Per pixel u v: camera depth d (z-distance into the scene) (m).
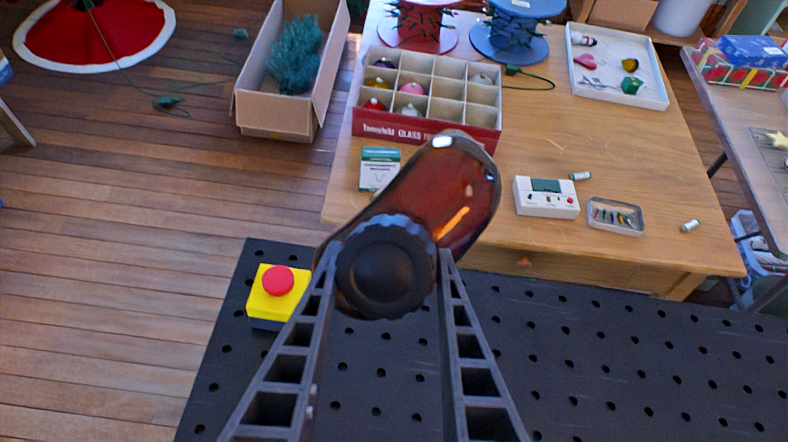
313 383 0.130
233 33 2.571
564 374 0.683
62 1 2.603
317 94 2.051
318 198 1.979
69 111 2.141
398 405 0.636
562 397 0.663
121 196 1.891
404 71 1.197
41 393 1.433
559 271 1.137
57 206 1.835
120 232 1.793
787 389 0.700
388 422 0.622
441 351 0.155
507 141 1.197
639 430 0.645
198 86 2.320
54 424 1.386
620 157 1.203
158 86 2.294
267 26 2.314
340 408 0.627
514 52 1.419
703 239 1.068
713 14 2.927
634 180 1.158
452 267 0.174
